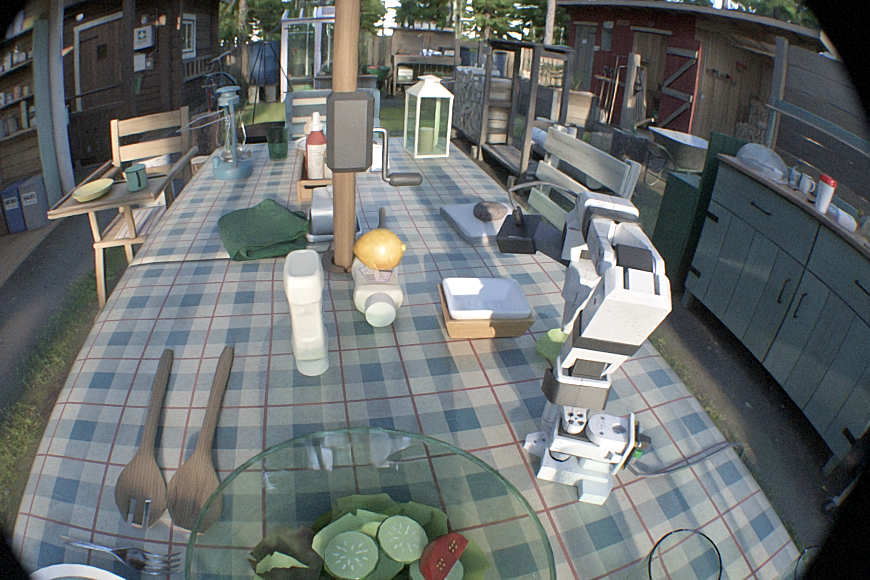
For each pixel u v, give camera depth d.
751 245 1.557
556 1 7.649
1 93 1.978
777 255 1.402
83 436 0.383
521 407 0.501
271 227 0.842
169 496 0.333
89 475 0.342
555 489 0.400
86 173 3.849
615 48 6.679
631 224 0.353
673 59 5.185
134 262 0.735
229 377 0.511
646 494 0.384
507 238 0.461
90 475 0.342
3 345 1.425
